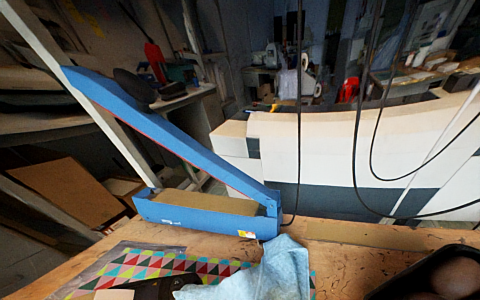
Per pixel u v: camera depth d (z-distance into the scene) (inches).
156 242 16.06
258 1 180.20
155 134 11.58
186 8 77.08
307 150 19.73
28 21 12.30
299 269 13.24
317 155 19.82
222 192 86.53
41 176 40.94
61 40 55.65
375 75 90.69
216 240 16.07
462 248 11.13
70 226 42.72
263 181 24.00
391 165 19.19
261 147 20.69
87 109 14.48
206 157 11.84
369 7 244.21
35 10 54.31
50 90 44.22
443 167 18.75
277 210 14.71
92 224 47.80
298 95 10.59
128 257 14.80
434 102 17.72
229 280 10.25
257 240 15.90
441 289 10.68
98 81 10.69
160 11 83.94
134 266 14.17
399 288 11.37
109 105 11.19
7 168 47.10
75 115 44.25
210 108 82.93
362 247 14.90
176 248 15.51
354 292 12.14
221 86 105.03
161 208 16.14
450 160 18.28
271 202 12.99
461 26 143.71
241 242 15.80
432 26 166.18
